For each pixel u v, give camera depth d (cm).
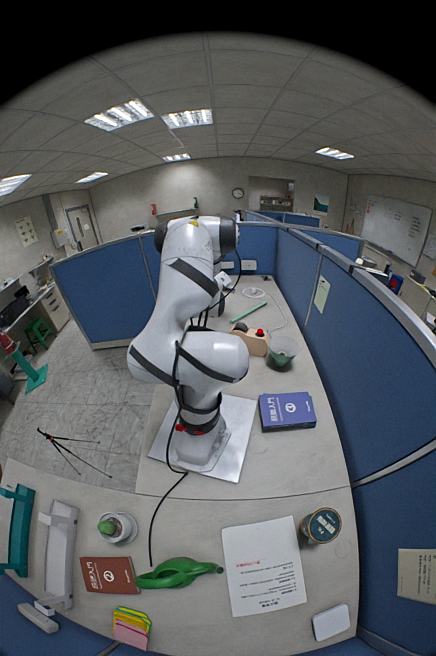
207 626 25.6
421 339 26.7
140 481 55.7
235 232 37.6
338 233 110.7
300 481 53.0
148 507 50.4
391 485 33.6
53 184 147.0
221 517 48.3
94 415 158.3
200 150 207.5
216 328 102.4
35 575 26.7
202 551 42.0
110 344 210.9
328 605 25.6
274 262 139.6
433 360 23.9
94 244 387.4
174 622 26.2
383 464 38.5
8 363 200.3
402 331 32.6
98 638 16.4
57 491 51.0
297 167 262.9
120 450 137.2
